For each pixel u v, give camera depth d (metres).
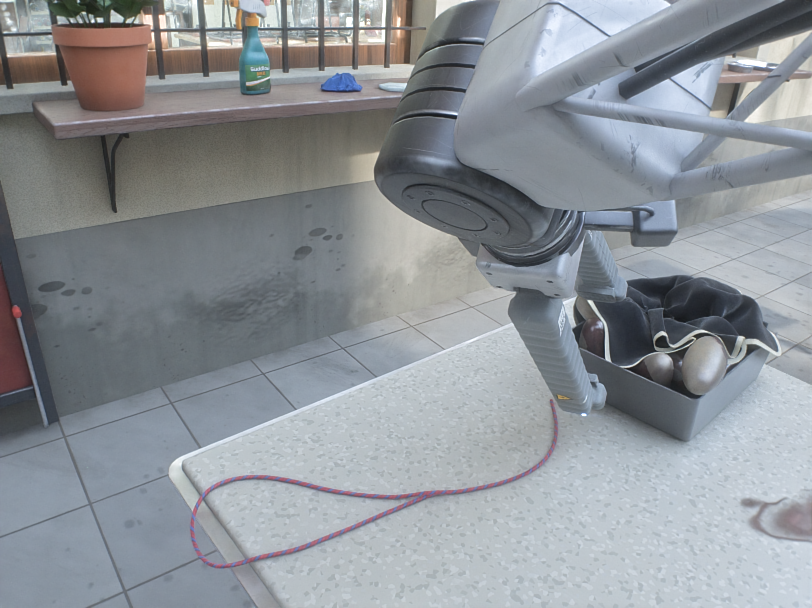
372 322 2.397
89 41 1.259
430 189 0.284
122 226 1.701
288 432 0.676
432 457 0.652
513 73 0.209
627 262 3.047
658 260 3.091
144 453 1.693
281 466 0.629
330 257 2.160
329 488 0.600
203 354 2.012
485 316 2.486
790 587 0.523
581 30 0.208
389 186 0.304
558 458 0.660
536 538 0.562
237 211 1.887
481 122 0.229
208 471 0.617
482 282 2.684
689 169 0.226
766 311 2.649
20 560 1.360
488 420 0.712
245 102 1.505
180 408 1.875
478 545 0.552
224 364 2.075
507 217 0.288
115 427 1.781
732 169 0.202
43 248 1.601
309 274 2.136
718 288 0.786
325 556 0.534
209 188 1.810
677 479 0.638
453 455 0.657
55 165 1.545
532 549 0.551
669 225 0.371
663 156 0.223
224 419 1.841
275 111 1.506
